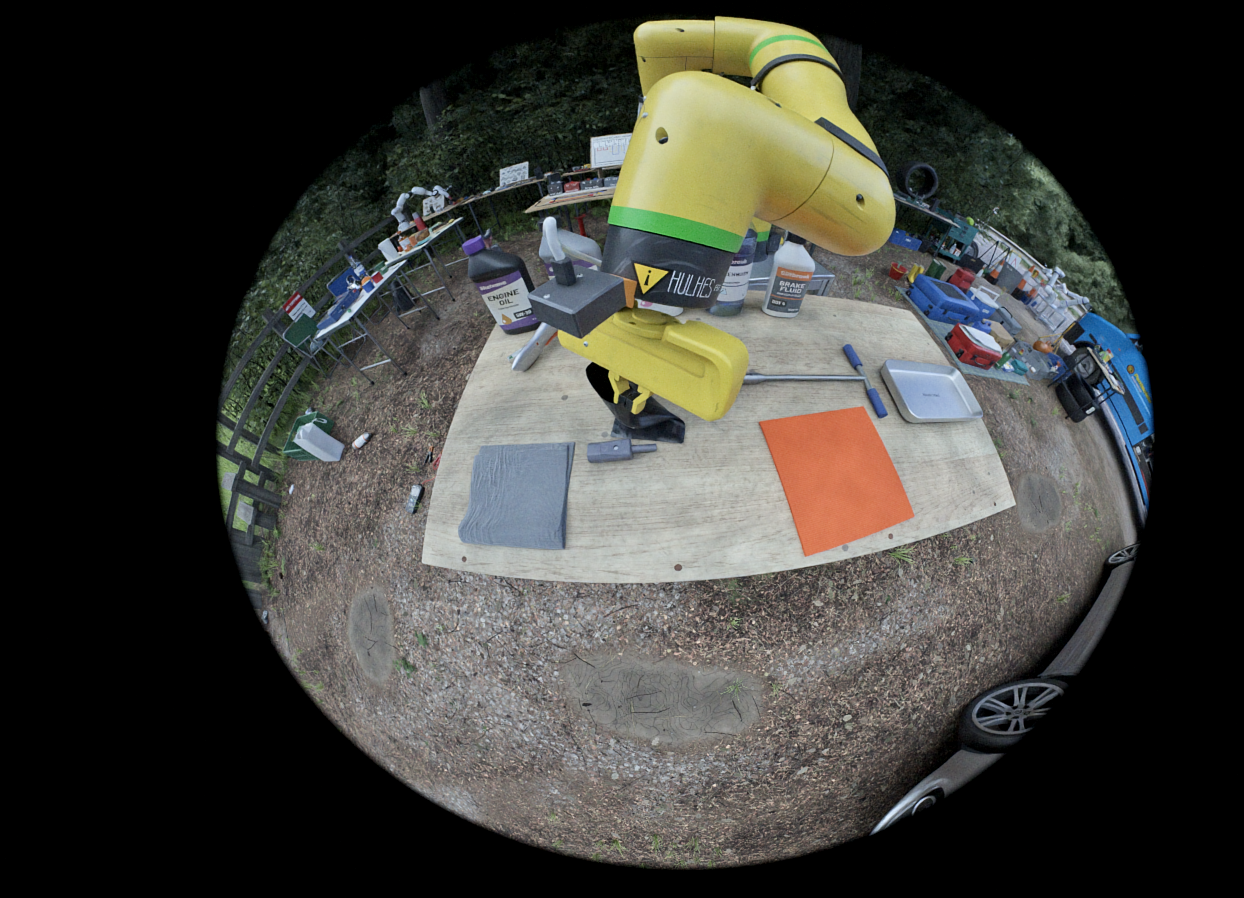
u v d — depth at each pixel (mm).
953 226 2300
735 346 220
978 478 357
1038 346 1916
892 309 581
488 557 301
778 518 337
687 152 102
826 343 492
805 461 369
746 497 350
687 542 323
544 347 477
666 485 357
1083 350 1620
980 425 414
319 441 1005
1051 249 7099
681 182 117
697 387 235
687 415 406
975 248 2806
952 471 365
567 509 338
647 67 150
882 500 341
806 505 340
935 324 1924
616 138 1173
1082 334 1559
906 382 440
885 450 378
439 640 789
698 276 171
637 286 171
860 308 566
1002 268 2871
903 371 453
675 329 209
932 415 406
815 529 325
